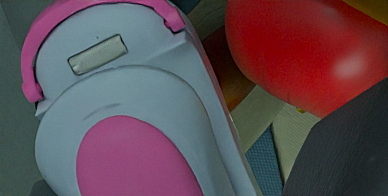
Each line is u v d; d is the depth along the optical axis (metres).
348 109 0.061
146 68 0.224
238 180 0.253
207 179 0.228
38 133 0.229
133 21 0.244
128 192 0.222
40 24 0.246
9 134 0.905
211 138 0.230
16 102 0.912
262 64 0.322
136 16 0.244
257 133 0.378
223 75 0.355
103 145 0.220
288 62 0.315
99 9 0.245
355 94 0.314
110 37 0.245
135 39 0.244
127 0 0.244
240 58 0.333
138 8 0.245
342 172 0.054
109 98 0.223
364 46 0.308
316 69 0.312
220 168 0.234
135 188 0.222
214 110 0.252
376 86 0.056
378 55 0.309
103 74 0.224
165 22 0.247
